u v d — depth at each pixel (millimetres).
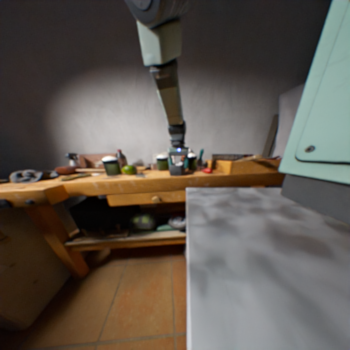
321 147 56
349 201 52
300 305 52
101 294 583
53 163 863
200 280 64
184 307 519
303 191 72
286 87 760
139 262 751
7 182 462
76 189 441
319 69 59
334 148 52
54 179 513
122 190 454
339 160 50
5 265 454
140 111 765
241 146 896
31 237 553
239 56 684
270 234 98
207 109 782
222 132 847
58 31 599
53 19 580
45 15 572
